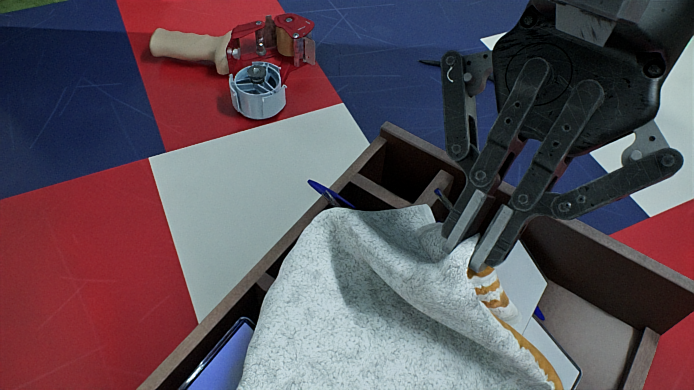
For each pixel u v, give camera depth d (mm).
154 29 818
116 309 534
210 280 559
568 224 416
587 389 412
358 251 356
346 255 358
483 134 709
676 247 611
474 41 834
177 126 693
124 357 505
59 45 784
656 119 743
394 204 435
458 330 301
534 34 261
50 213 601
